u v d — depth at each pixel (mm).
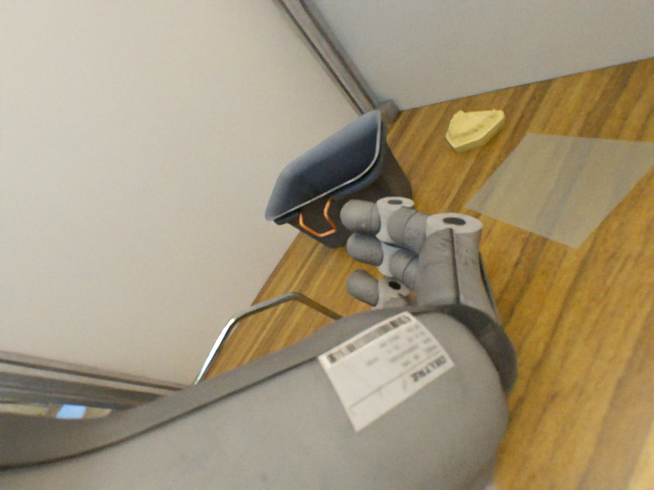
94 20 346
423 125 490
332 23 473
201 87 429
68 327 408
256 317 532
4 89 319
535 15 305
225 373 58
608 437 175
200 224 477
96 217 395
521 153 326
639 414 172
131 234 424
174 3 386
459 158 389
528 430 202
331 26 479
